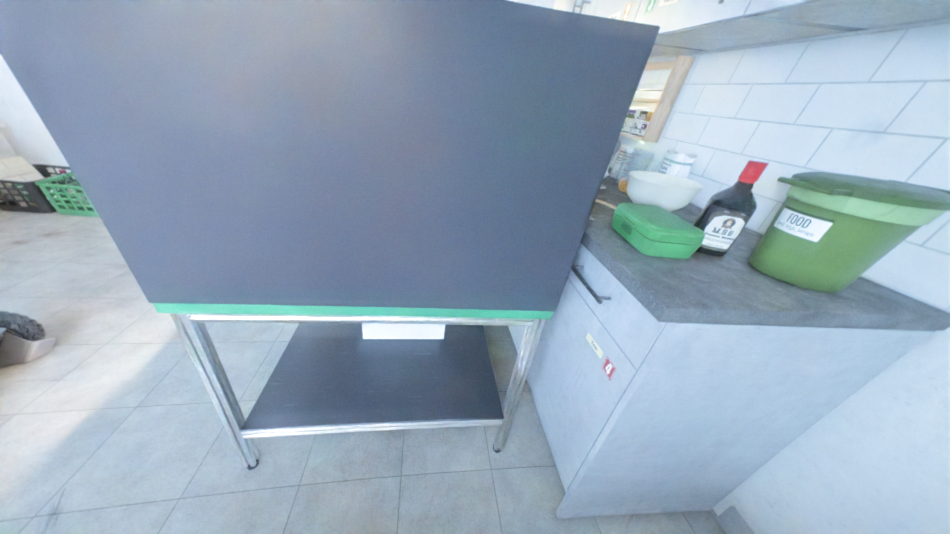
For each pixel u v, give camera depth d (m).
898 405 0.749
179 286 0.661
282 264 0.659
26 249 1.965
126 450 1.097
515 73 0.517
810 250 0.675
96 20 0.441
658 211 0.841
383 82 0.504
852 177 0.655
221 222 0.598
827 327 0.653
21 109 2.340
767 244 0.744
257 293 0.690
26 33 0.444
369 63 0.490
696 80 1.274
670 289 0.632
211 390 0.855
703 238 0.739
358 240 0.647
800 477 0.914
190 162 0.539
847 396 0.806
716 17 0.857
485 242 0.683
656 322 0.649
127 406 1.221
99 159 0.526
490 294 0.764
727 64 1.156
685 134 1.306
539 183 0.623
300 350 1.237
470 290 0.751
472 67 0.506
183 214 0.584
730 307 0.599
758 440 0.893
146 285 0.653
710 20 0.873
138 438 1.130
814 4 0.683
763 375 0.723
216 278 0.660
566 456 1.000
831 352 0.699
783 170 0.965
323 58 0.481
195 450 1.112
